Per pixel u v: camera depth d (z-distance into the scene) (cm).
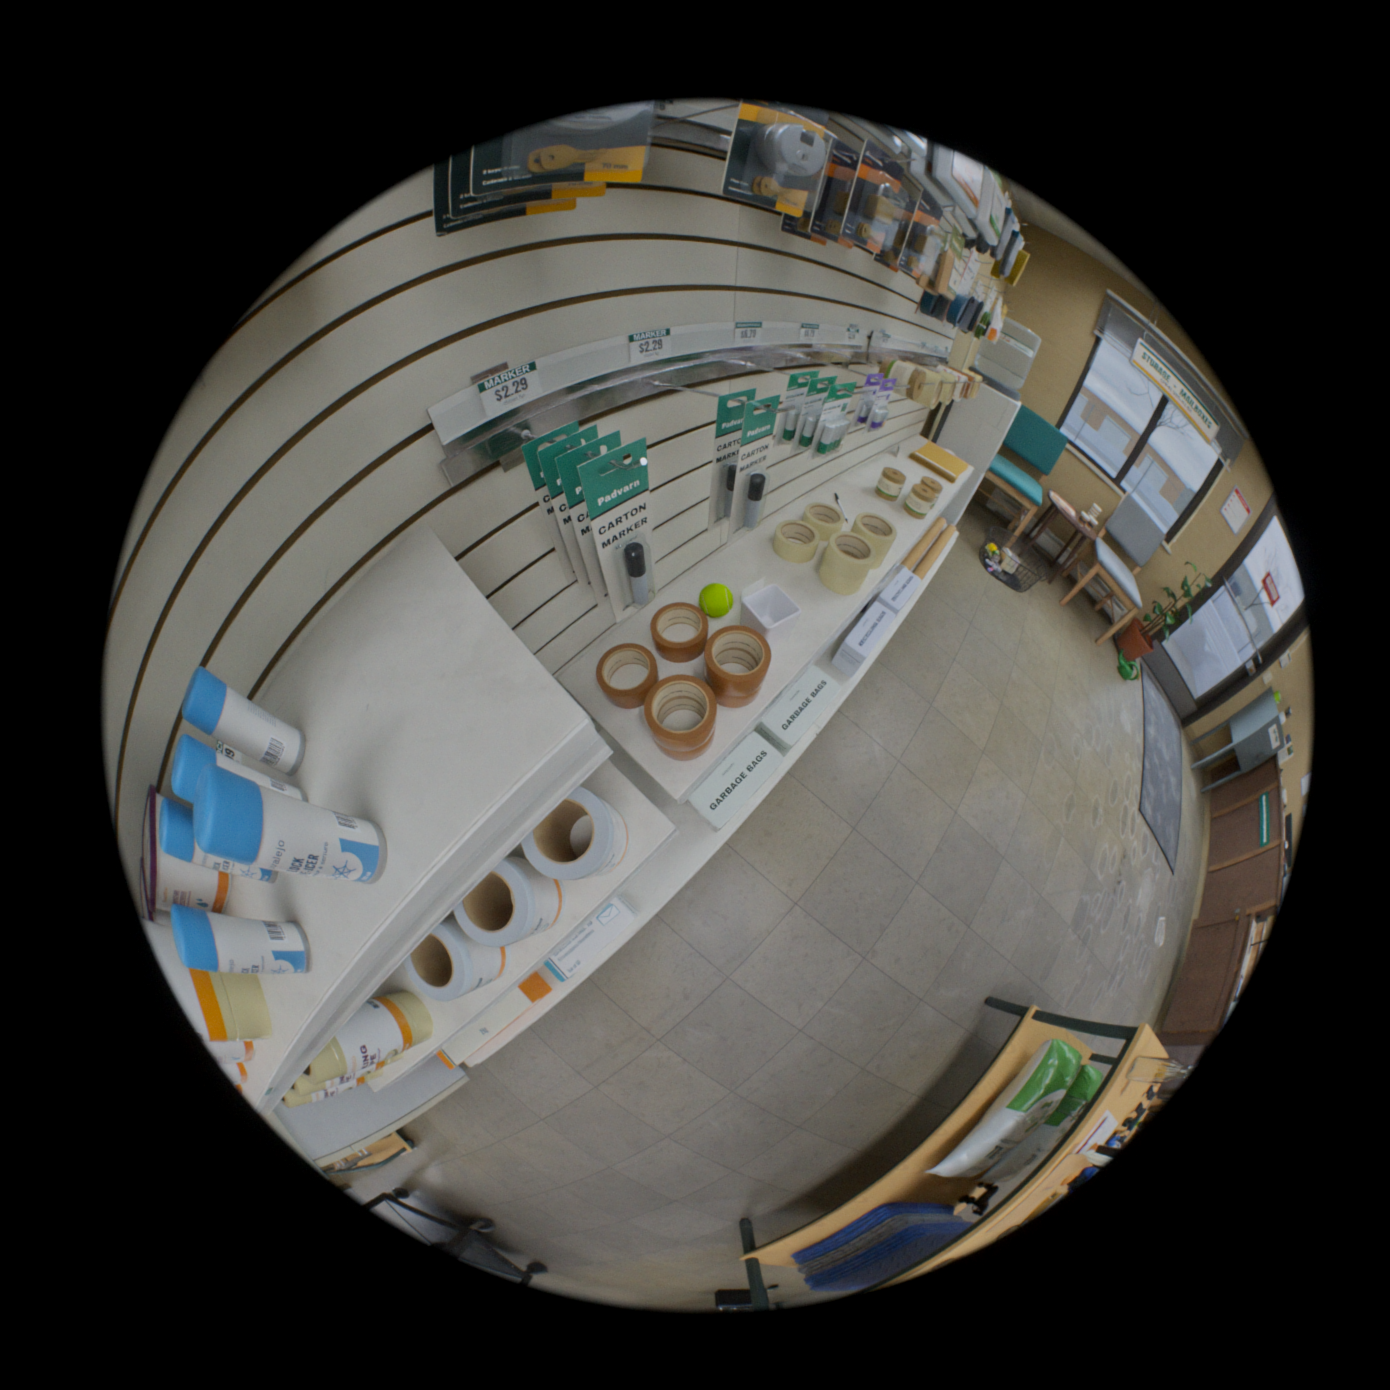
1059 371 80.1
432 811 15.6
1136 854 90.3
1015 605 153.6
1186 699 115.1
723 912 95.2
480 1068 64.3
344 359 8.4
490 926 35.1
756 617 57.7
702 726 48.7
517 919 34.1
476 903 36.8
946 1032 72.6
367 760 16.5
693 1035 78.1
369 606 22.0
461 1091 57.2
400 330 10.4
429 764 16.7
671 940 91.2
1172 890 73.1
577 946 65.7
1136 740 119.0
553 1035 74.8
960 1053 67.3
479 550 34.4
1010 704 126.4
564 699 18.6
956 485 102.4
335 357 7.5
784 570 74.6
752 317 32.8
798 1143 56.6
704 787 79.2
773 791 111.0
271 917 10.1
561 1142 53.2
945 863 99.8
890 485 85.9
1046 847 99.1
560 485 26.9
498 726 17.8
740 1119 63.2
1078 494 131.4
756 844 104.0
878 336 50.6
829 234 14.6
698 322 29.5
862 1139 54.5
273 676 18.8
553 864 37.3
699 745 51.8
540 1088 64.4
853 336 46.5
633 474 24.7
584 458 26.6
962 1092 57.8
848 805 109.2
